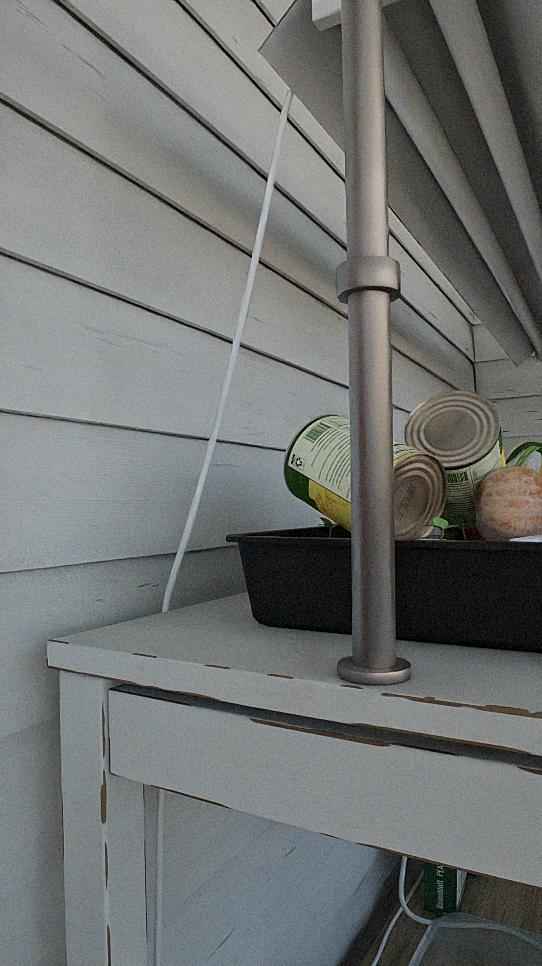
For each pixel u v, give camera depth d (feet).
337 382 2.859
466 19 1.238
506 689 0.895
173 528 1.795
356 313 0.976
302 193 2.577
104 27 1.568
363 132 0.975
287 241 2.466
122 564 1.641
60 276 1.476
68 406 1.457
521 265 2.899
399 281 0.974
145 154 1.717
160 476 1.770
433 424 1.669
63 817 1.244
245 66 2.194
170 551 1.773
